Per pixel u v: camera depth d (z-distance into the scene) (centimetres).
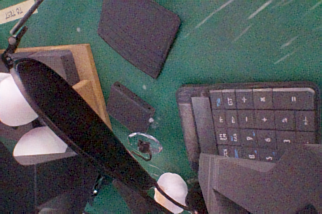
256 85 29.1
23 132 54.5
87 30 40.0
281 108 28.5
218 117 32.4
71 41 42.5
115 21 36.1
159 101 38.4
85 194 10.5
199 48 32.3
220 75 32.3
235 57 30.6
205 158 11.0
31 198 6.8
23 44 48.8
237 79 31.5
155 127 40.7
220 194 9.9
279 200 5.8
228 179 8.6
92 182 11.3
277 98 28.3
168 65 35.4
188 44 32.9
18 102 36.8
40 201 7.2
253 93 29.3
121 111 41.1
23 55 45.5
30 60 10.8
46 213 9.0
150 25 33.7
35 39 46.6
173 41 33.7
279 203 5.8
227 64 31.4
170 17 32.0
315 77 27.4
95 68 41.9
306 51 26.9
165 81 36.6
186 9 31.3
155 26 33.4
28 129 53.0
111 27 36.9
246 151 32.4
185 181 41.9
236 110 30.9
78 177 9.8
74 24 40.8
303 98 27.1
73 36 41.9
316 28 25.7
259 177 6.7
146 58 36.1
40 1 8.9
